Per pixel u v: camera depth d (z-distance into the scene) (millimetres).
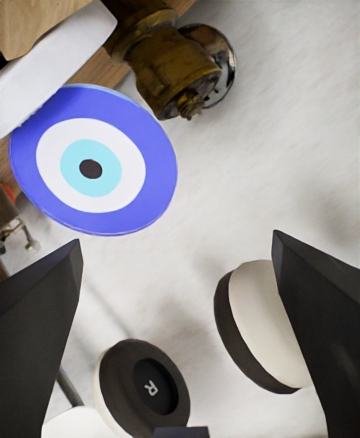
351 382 105
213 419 576
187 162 499
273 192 464
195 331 552
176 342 570
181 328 561
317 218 450
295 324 139
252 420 549
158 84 296
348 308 103
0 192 447
